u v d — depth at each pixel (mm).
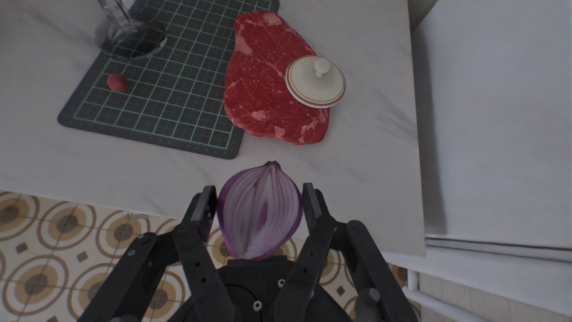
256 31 349
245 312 83
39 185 237
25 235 885
